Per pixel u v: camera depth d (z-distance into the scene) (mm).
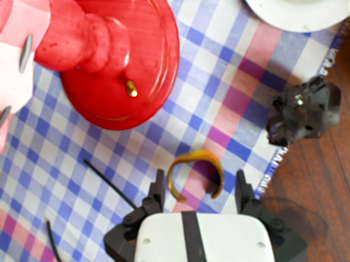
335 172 296
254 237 205
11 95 103
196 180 337
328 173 298
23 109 397
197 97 328
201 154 322
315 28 274
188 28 323
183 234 208
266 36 302
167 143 343
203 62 322
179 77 331
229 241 201
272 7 284
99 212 378
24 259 421
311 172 302
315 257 309
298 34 293
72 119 376
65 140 382
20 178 409
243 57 310
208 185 334
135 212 253
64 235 397
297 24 278
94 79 327
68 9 218
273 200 316
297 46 294
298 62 295
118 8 314
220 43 315
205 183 335
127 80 318
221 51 316
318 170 300
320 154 298
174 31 317
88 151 374
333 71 288
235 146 321
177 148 340
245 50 309
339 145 293
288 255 211
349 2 265
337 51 285
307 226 308
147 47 311
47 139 390
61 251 401
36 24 100
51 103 383
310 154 301
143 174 355
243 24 307
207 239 202
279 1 283
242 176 276
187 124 334
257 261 187
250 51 307
